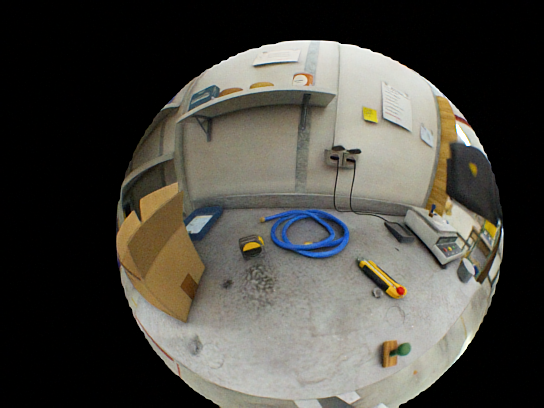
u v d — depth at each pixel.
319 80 0.290
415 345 0.150
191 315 0.176
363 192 0.644
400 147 0.492
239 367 0.124
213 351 0.132
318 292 0.285
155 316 0.109
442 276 0.307
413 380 0.288
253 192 0.588
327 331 0.210
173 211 0.154
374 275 0.309
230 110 0.314
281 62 0.190
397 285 0.277
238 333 0.182
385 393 0.295
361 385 0.106
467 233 2.021
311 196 0.605
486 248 0.564
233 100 0.229
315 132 0.457
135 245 0.055
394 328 0.201
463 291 0.223
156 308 0.130
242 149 0.459
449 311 0.187
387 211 0.689
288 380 0.122
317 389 0.108
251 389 0.090
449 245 0.393
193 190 0.513
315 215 0.535
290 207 0.626
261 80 0.257
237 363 0.130
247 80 0.238
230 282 0.277
